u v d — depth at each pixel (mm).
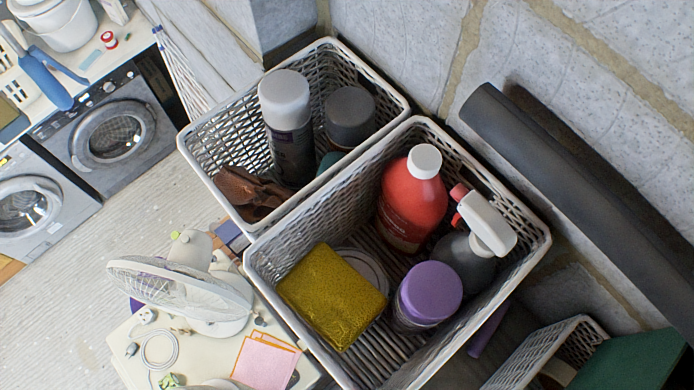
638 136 290
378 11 459
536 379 567
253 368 1338
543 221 461
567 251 457
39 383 2042
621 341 419
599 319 483
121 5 1923
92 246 2368
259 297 1518
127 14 1895
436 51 426
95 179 2268
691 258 309
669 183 289
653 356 334
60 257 2336
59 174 2018
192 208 2472
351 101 523
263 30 504
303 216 471
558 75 319
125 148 2302
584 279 461
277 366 1342
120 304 2238
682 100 241
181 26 818
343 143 547
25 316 2187
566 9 274
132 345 1349
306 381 1331
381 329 609
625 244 302
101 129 2272
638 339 387
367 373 586
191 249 1079
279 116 518
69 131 1906
